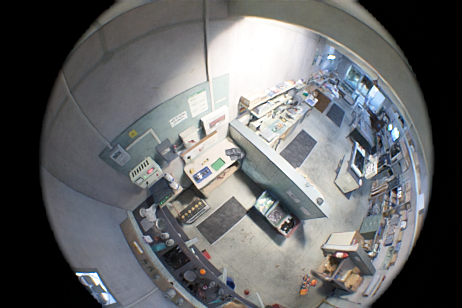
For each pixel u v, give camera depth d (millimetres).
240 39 873
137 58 456
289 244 2064
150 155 1170
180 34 527
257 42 1012
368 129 2910
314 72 2789
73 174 382
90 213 539
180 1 255
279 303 1312
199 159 1959
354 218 2221
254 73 1436
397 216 827
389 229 922
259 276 1733
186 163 1852
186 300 644
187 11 372
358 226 2084
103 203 864
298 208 1839
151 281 678
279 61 1532
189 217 1868
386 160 2325
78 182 460
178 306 566
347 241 1387
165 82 784
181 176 1991
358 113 3401
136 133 868
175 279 1044
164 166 1502
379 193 2065
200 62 860
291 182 1599
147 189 1496
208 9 422
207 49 767
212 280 1116
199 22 516
